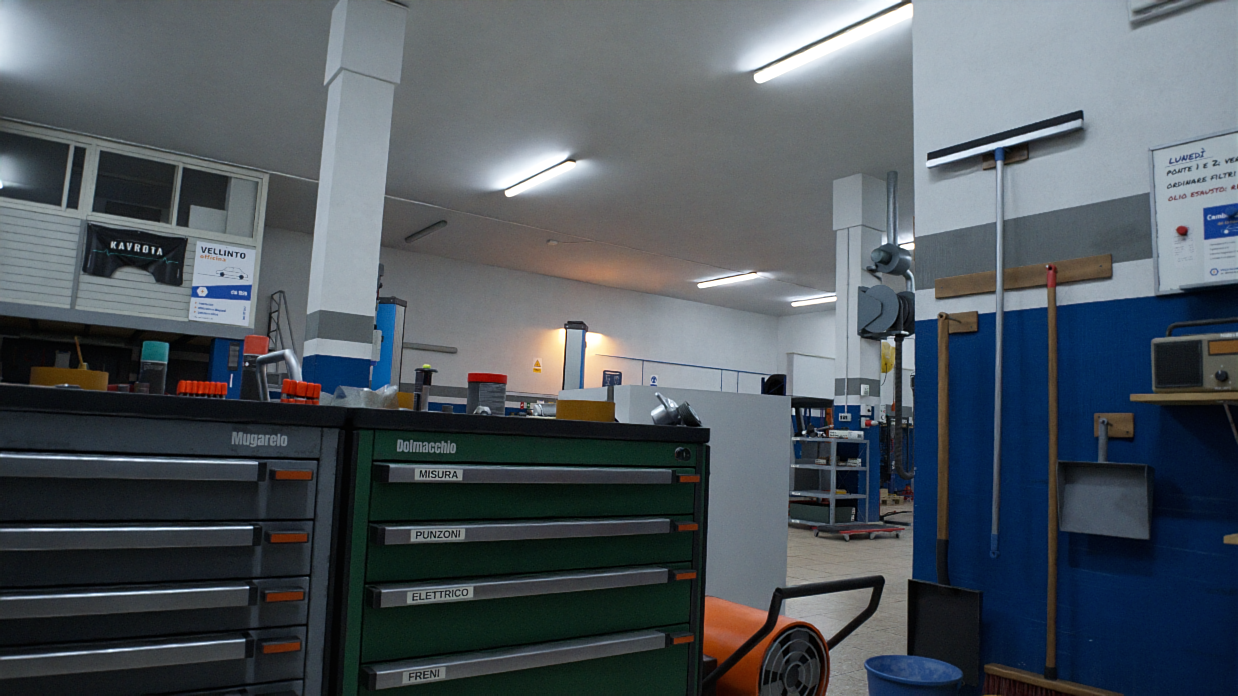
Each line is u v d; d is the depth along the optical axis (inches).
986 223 104.73
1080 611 89.93
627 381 667.28
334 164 217.87
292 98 301.34
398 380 422.87
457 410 574.87
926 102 114.08
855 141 321.30
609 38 246.73
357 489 44.25
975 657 96.31
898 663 96.60
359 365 218.81
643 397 113.78
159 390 81.48
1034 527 95.49
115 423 37.41
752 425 121.62
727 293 669.48
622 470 53.53
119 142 353.92
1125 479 86.07
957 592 99.77
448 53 260.81
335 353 215.08
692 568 58.37
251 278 384.83
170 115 321.29
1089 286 92.98
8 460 33.67
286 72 278.53
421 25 242.71
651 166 363.75
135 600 36.27
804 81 269.89
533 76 275.86
